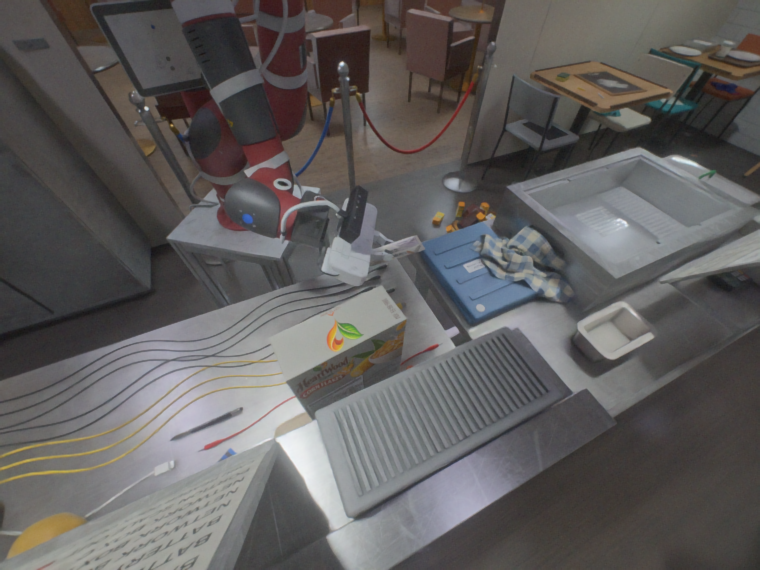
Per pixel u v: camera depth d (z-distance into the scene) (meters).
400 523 0.312
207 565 0.175
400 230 2.292
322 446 0.381
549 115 1.970
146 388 0.690
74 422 0.644
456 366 0.384
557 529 1.218
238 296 1.899
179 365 0.725
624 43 2.627
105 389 0.688
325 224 0.576
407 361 0.739
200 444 0.622
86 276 1.603
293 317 0.811
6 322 1.599
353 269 0.540
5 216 1.274
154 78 0.690
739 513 1.258
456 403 0.350
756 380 1.609
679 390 1.571
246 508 0.220
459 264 0.872
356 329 0.427
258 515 0.336
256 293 1.915
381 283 0.886
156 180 1.857
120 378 0.704
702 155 3.027
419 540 0.304
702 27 2.885
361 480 0.308
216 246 0.963
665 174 1.016
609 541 1.197
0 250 1.354
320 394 0.469
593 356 0.727
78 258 1.520
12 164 1.167
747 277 0.886
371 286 0.866
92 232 1.476
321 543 0.302
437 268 0.864
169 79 0.705
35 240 1.384
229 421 0.650
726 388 1.580
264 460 0.339
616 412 0.614
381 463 0.317
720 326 0.811
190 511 0.271
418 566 1.146
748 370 1.643
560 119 2.969
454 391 0.364
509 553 1.172
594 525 1.227
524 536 1.203
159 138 1.509
